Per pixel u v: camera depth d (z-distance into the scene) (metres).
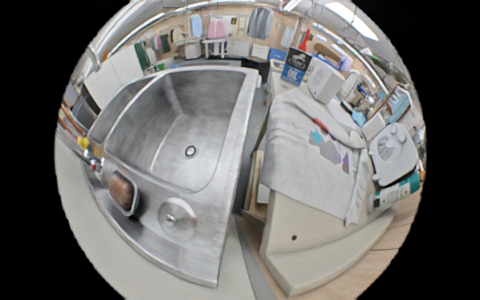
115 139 0.205
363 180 0.178
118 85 0.560
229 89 0.436
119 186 0.094
